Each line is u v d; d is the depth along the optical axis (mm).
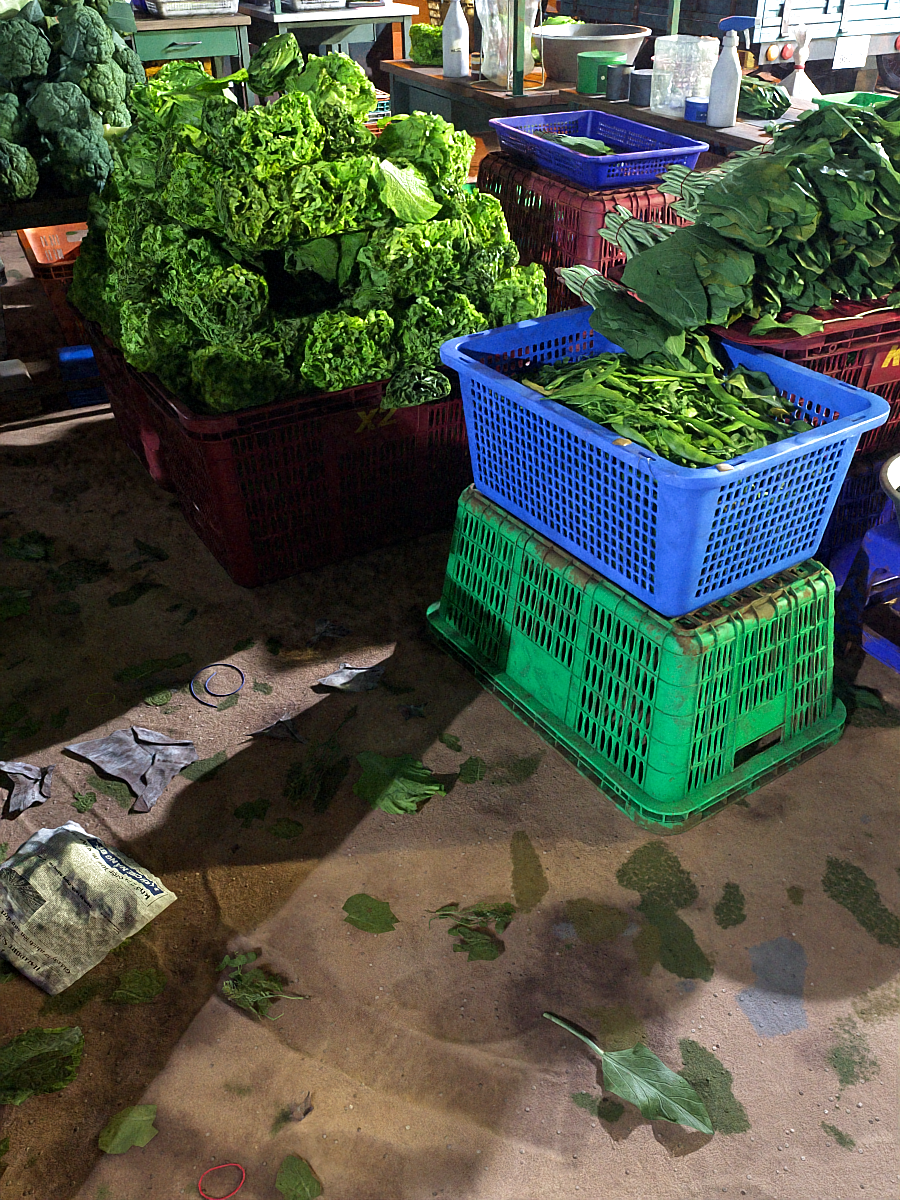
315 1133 1229
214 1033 1339
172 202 2155
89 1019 1358
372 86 2193
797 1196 1163
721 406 1598
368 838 1614
